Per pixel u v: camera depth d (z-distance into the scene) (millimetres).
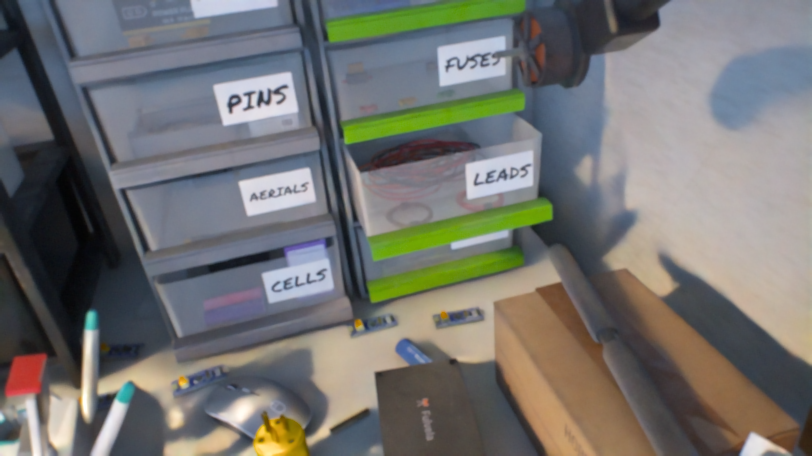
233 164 568
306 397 584
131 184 551
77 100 787
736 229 551
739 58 506
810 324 489
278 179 606
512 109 620
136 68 506
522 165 600
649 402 389
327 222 624
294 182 612
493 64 611
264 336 646
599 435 396
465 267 701
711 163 566
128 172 545
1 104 768
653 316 491
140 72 509
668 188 641
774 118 482
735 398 412
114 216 873
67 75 770
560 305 513
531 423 499
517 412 530
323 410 568
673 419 377
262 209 617
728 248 567
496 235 713
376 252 580
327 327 673
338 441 535
